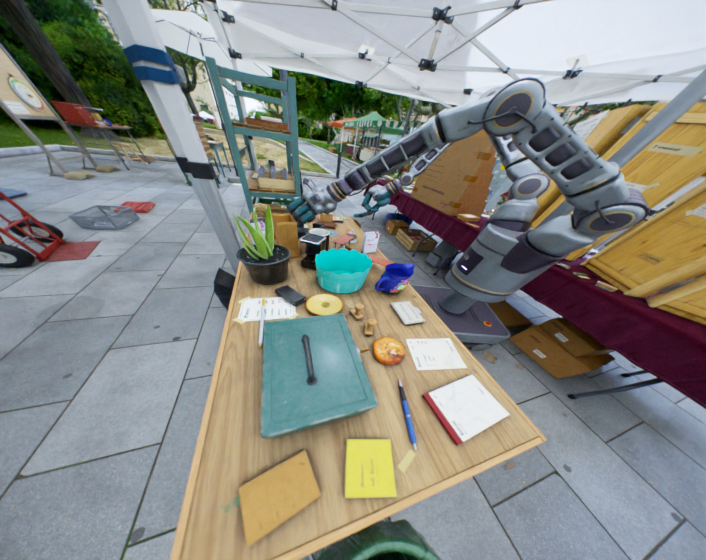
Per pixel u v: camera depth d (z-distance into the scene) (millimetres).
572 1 1382
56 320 1131
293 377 337
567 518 757
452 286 1066
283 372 342
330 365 364
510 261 794
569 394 1177
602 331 943
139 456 737
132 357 1022
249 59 2089
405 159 593
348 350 395
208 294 1458
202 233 2202
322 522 264
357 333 533
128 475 696
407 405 393
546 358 1293
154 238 1982
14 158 3496
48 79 4858
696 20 1173
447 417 385
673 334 767
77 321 1143
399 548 309
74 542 578
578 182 508
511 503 770
